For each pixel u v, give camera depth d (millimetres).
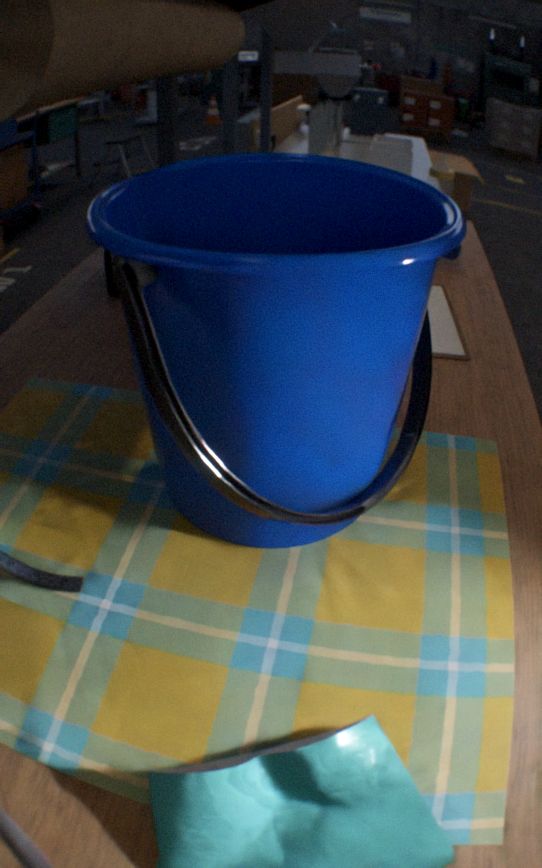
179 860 229
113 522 463
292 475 385
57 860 225
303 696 345
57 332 718
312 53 1316
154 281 293
